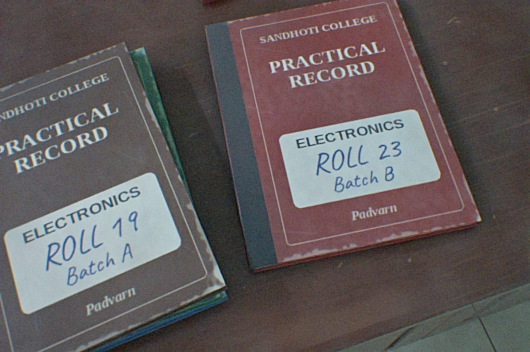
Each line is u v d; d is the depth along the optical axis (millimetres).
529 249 481
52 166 495
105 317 435
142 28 608
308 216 491
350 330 459
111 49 549
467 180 512
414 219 485
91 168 493
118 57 544
